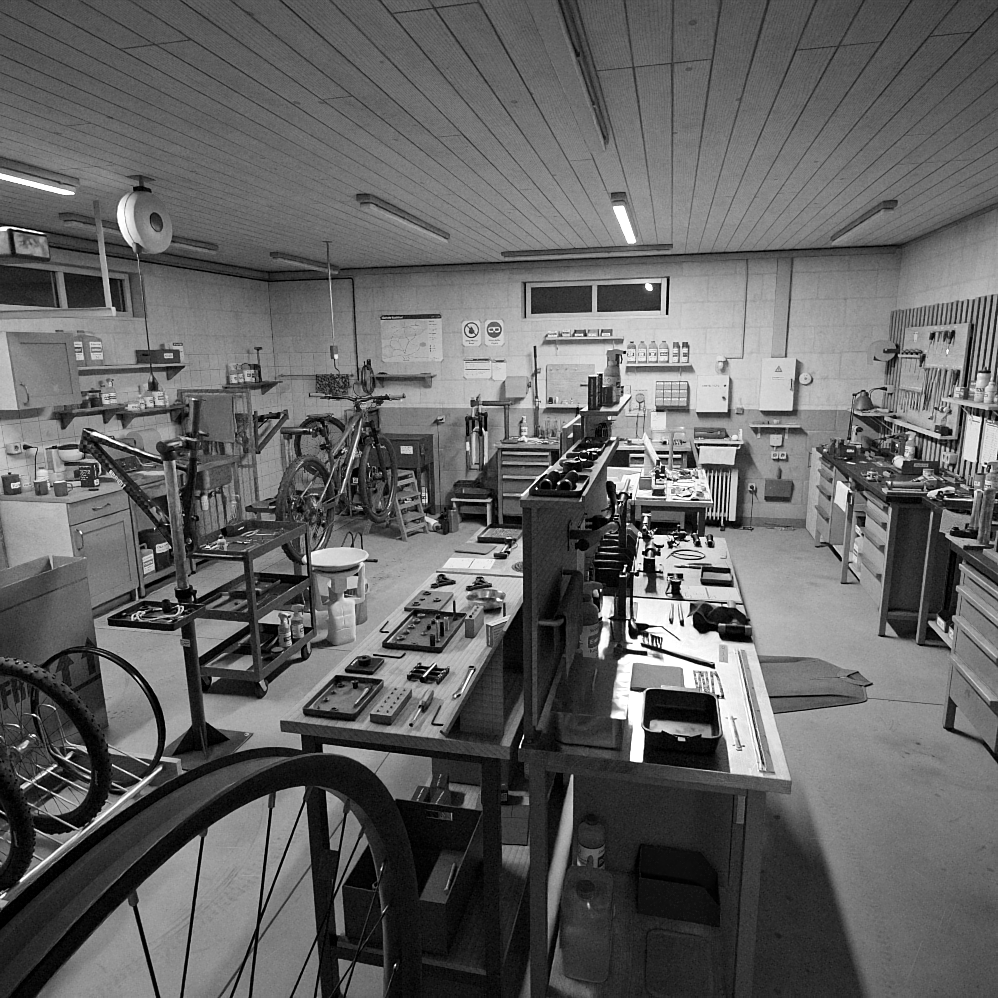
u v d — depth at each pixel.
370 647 2.268
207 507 6.446
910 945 2.201
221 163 3.346
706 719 1.794
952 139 3.124
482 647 2.256
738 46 2.117
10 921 0.268
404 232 5.393
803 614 4.905
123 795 2.814
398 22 1.937
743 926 1.679
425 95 2.489
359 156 3.260
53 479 5.083
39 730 3.036
